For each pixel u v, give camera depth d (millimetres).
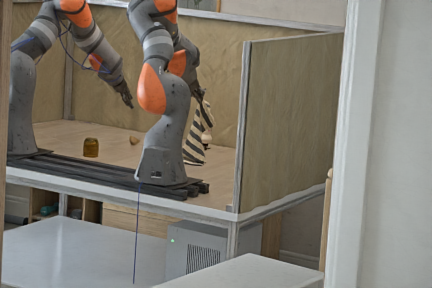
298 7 6802
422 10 1876
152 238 6613
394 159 1924
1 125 2991
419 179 1909
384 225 1944
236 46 6332
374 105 1921
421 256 1922
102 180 5282
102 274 5879
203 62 6442
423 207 1911
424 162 1902
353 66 1919
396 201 1930
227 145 6427
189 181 5262
